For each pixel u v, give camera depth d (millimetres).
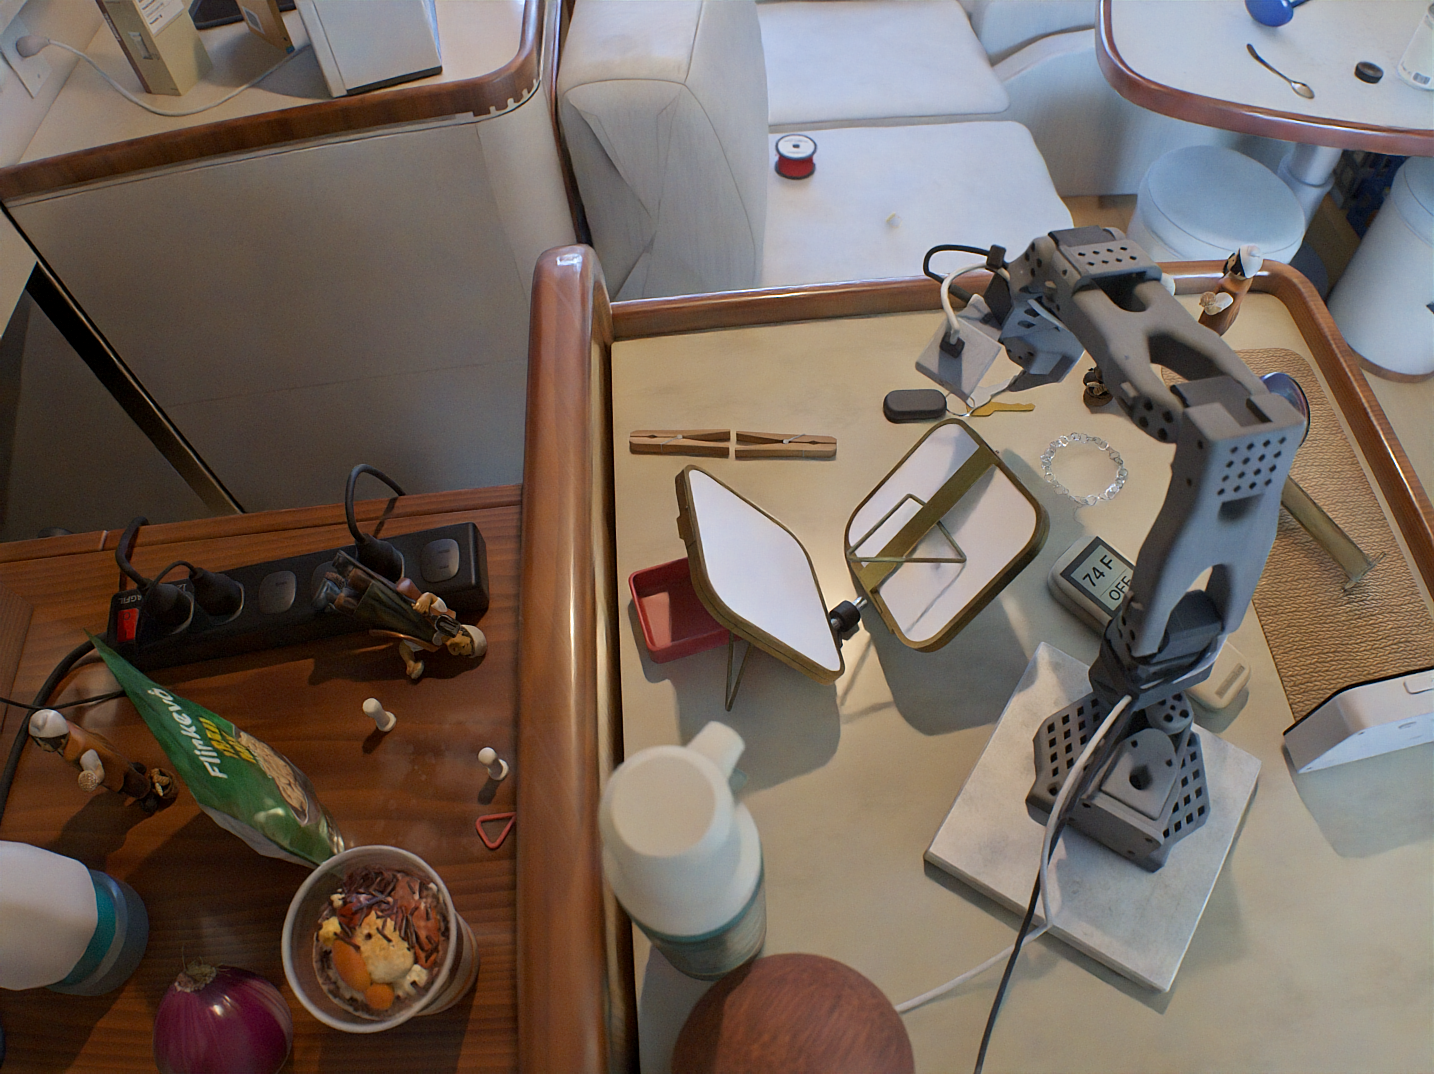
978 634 617
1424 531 616
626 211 1222
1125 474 671
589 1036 379
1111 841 492
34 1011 530
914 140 1629
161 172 1041
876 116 1704
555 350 571
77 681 651
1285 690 583
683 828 301
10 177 1006
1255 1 1307
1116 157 2079
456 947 478
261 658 656
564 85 1096
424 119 1037
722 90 1159
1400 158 1901
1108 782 474
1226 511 412
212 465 1538
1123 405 418
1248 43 1324
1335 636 600
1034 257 493
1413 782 547
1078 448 689
